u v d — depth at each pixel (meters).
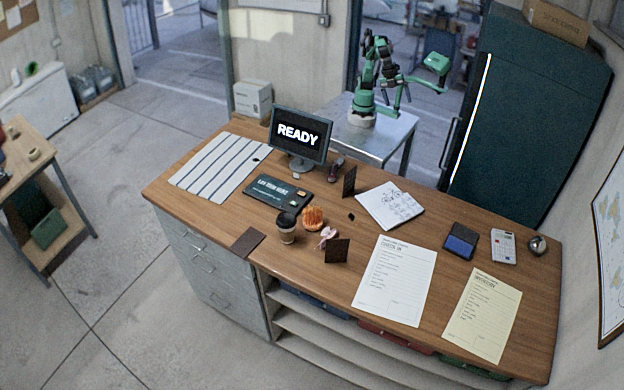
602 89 0.913
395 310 0.926
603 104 0.967
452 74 4.126
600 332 0.552
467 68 3.910
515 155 1.333
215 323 1.812
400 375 1.267
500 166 1.409
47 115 3.050
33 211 1.959
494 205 1.549
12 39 2.472
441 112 3.671
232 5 2.441
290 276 1.009
